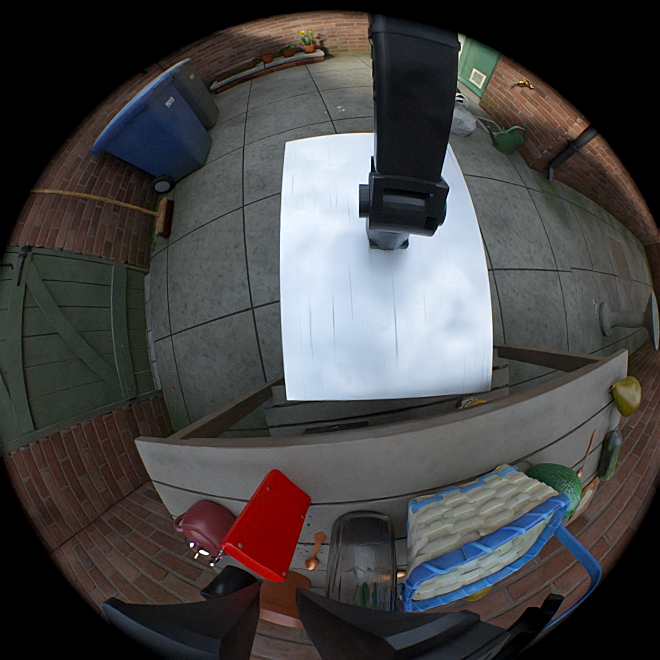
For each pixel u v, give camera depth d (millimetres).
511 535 86
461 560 91
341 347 288
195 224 961
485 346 264
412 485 212
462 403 666
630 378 107
